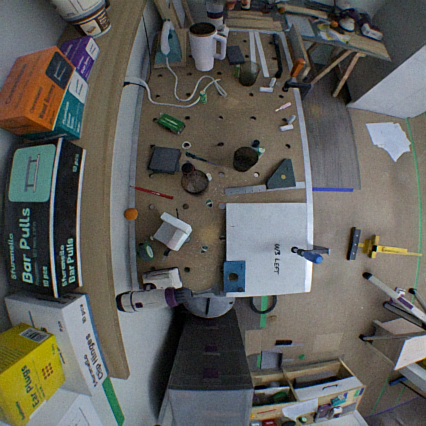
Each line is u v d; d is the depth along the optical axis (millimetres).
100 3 201
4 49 167
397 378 1537
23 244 199
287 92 767
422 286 1602
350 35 898
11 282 196
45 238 199
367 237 1621
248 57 782
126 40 267
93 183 257
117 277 629
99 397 364
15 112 155
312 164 1645
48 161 202
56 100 197
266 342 1582
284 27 913
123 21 269
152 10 748
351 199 1634
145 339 809
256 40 778
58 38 267
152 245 740
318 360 1572
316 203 1632
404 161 1653
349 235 1622
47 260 198
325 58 1591
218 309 1153
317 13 905
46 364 159
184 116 760
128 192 757
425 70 856
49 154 203
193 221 744
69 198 230
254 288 718
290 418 1008
